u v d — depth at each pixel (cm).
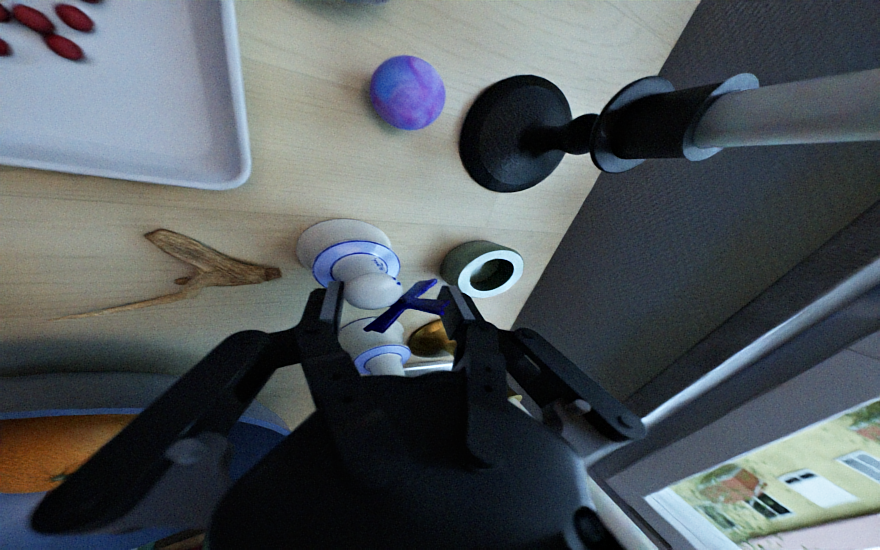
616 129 11.4
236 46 9.7
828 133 7.5
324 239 15.7
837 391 32.1
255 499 5.1
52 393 11.5
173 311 17.4
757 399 38.0
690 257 31.0
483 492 5.9
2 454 12.3
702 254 30.0
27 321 14.8
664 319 33.8
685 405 44.7
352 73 13.0
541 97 15.9
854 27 20.9
